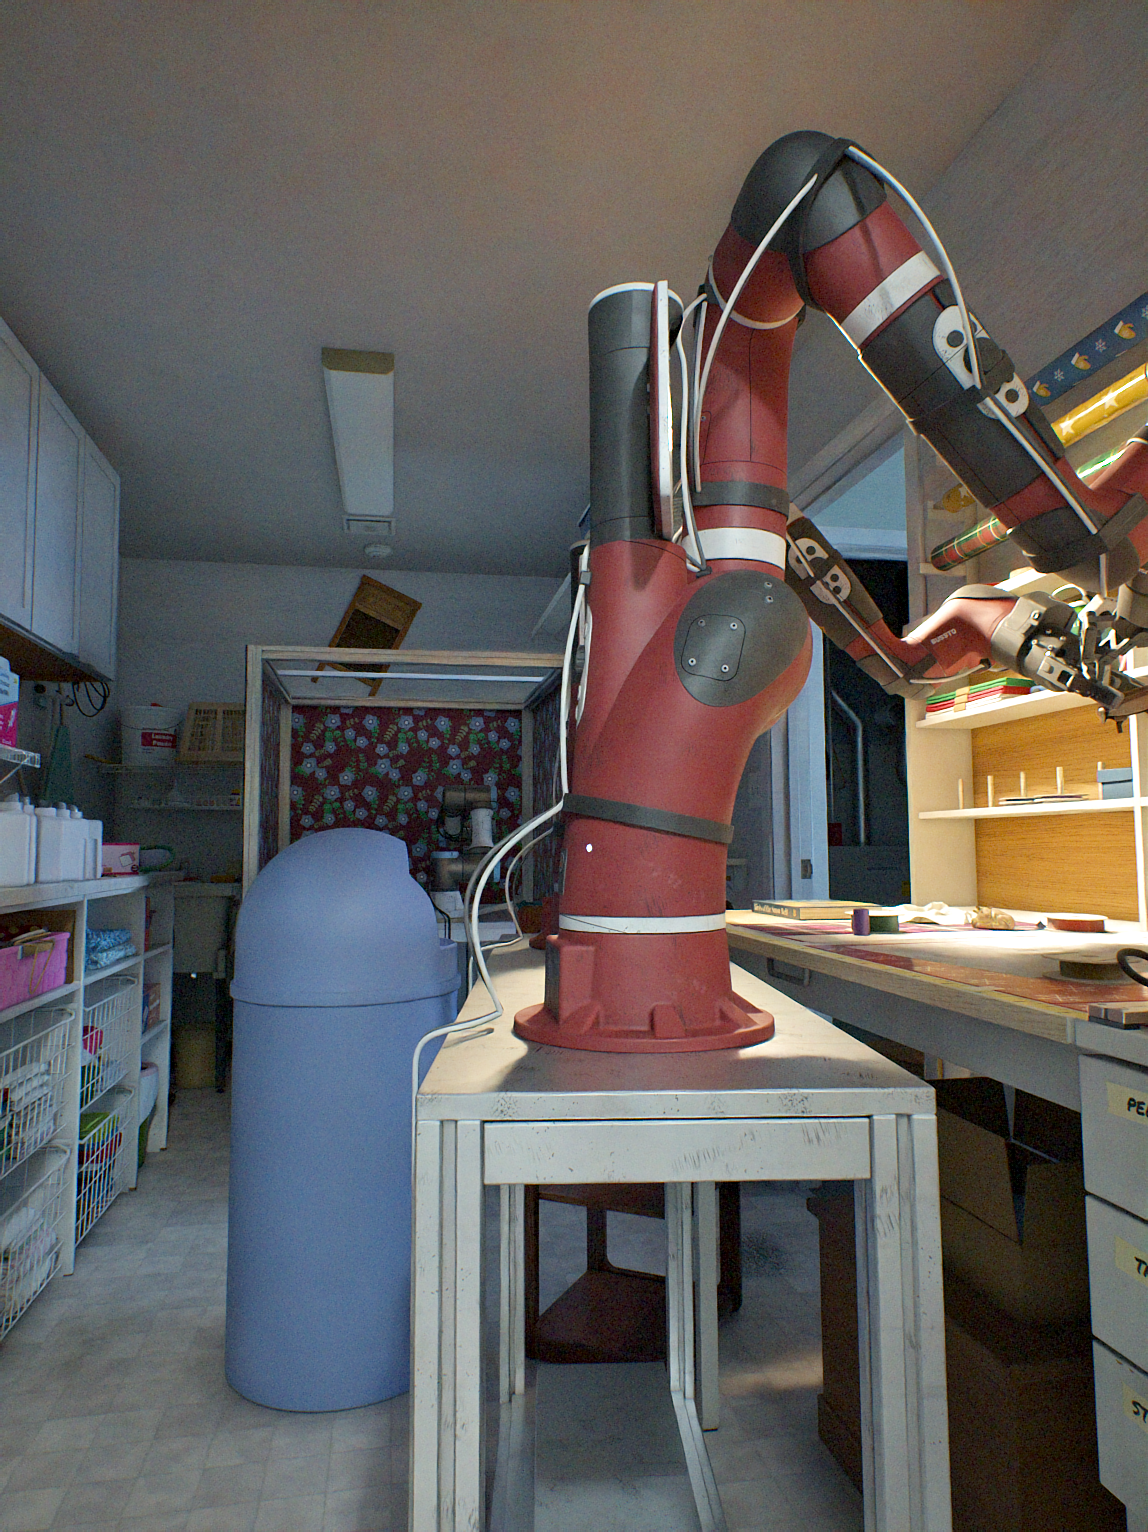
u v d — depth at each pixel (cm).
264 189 214.5
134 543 460.3
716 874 76.7
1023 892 180.6
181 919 417.9
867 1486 60.3
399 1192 187.1
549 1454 125.7
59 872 230.9
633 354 80.1
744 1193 290.6
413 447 351.7
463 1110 58.4
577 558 148.2
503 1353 158.2
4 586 254.8
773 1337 205.7
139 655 480.6
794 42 176.4
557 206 220.5
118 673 477.9
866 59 180.4
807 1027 79.1
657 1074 63.1
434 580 509.9
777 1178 58.8
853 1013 118.5
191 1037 422.8
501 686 512.1
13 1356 200.7
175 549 469.7
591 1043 70.4
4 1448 170.1
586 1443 128.0
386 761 399.8
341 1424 175.8
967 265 201.7
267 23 171.9
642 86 186.2
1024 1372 118.3
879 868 459.3
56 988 230.2
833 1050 70.2
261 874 199.5
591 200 218.5
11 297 256.1
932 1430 57.8
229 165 207.0
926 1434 57.7
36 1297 226.9
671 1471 122.2
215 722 439.3
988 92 188.5
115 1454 167.9
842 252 83.5
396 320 267.4
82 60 179.9
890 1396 57.8
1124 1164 63.7
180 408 320.1
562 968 74.5
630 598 78.4
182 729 481.6
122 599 481.2
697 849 74.8
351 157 204.7
